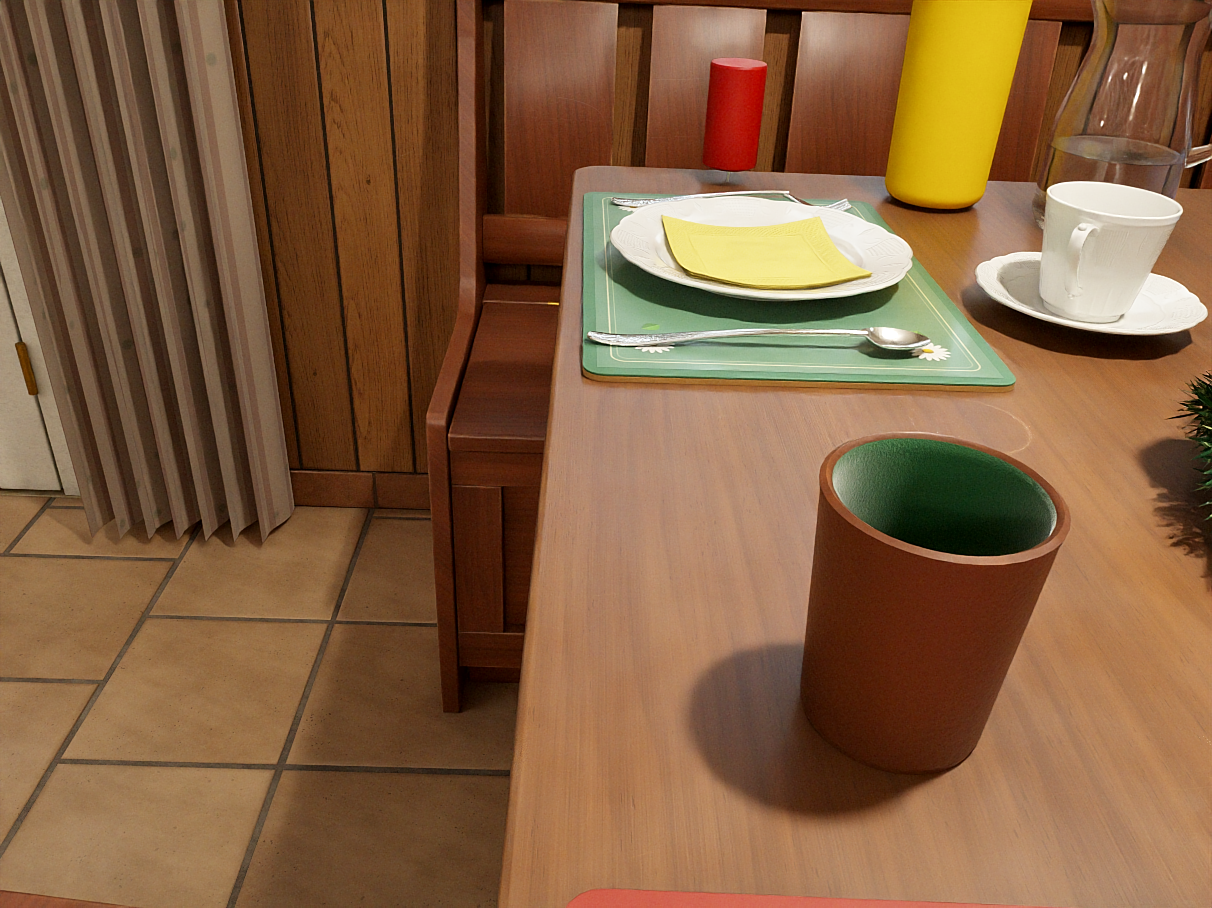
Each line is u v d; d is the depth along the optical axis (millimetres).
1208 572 428
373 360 1623
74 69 1314
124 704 1344
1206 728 348
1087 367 606
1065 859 299
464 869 1145
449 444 1118
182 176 1360
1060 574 423
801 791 318
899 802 315
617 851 296
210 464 1606
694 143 1388
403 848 1166
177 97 1322
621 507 454
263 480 1608
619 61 1392
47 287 1451
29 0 1230
